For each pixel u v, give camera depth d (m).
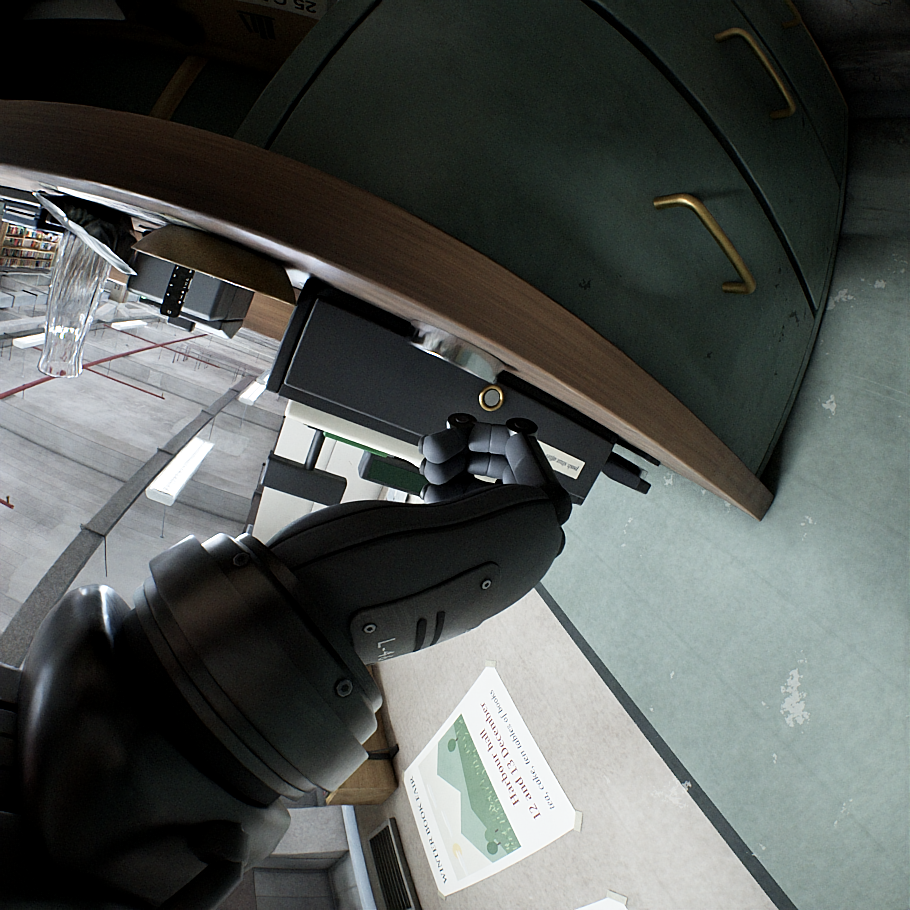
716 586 0.424
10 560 1.354
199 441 3.474
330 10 0.102
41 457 2.299
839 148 0.244
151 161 0.098
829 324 0.341
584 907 0.305
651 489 0.581
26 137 0.055
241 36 0.283
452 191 0.171
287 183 0.126
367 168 0.153
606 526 0.644
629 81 0.163
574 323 0.197
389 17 0.113
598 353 0.209
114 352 4.776
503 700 0.701
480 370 0.250
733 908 0.152
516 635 0.748
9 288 4.736
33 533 1.679
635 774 0.396
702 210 0.181
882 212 0.236
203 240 0.177
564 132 0.171
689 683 0.400
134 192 0.101
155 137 0.093
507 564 0.092
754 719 0.297
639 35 0.145
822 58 0.170
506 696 0.698
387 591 0.075
